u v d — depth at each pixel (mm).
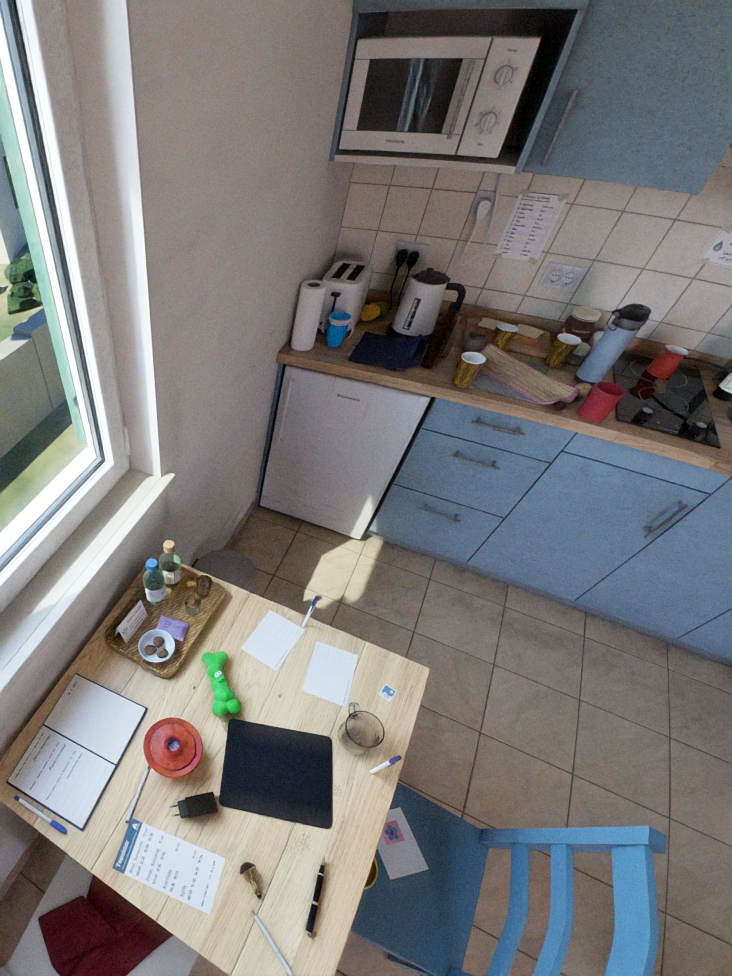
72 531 1105
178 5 566
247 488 2109
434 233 1551
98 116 620
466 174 1380
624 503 1380
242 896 809
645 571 1493
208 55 662
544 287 1485
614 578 1581
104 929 1001
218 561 1713
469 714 1641
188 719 1021
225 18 655
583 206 1274
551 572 1717
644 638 1720
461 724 1624
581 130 993
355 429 1721
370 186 1550
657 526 1337
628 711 1565
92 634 1227
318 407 1738
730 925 1150
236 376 1375
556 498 1501
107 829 903
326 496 2051
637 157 969
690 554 1363
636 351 1448
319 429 1810
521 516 1623
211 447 1441
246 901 804
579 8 817
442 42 983
